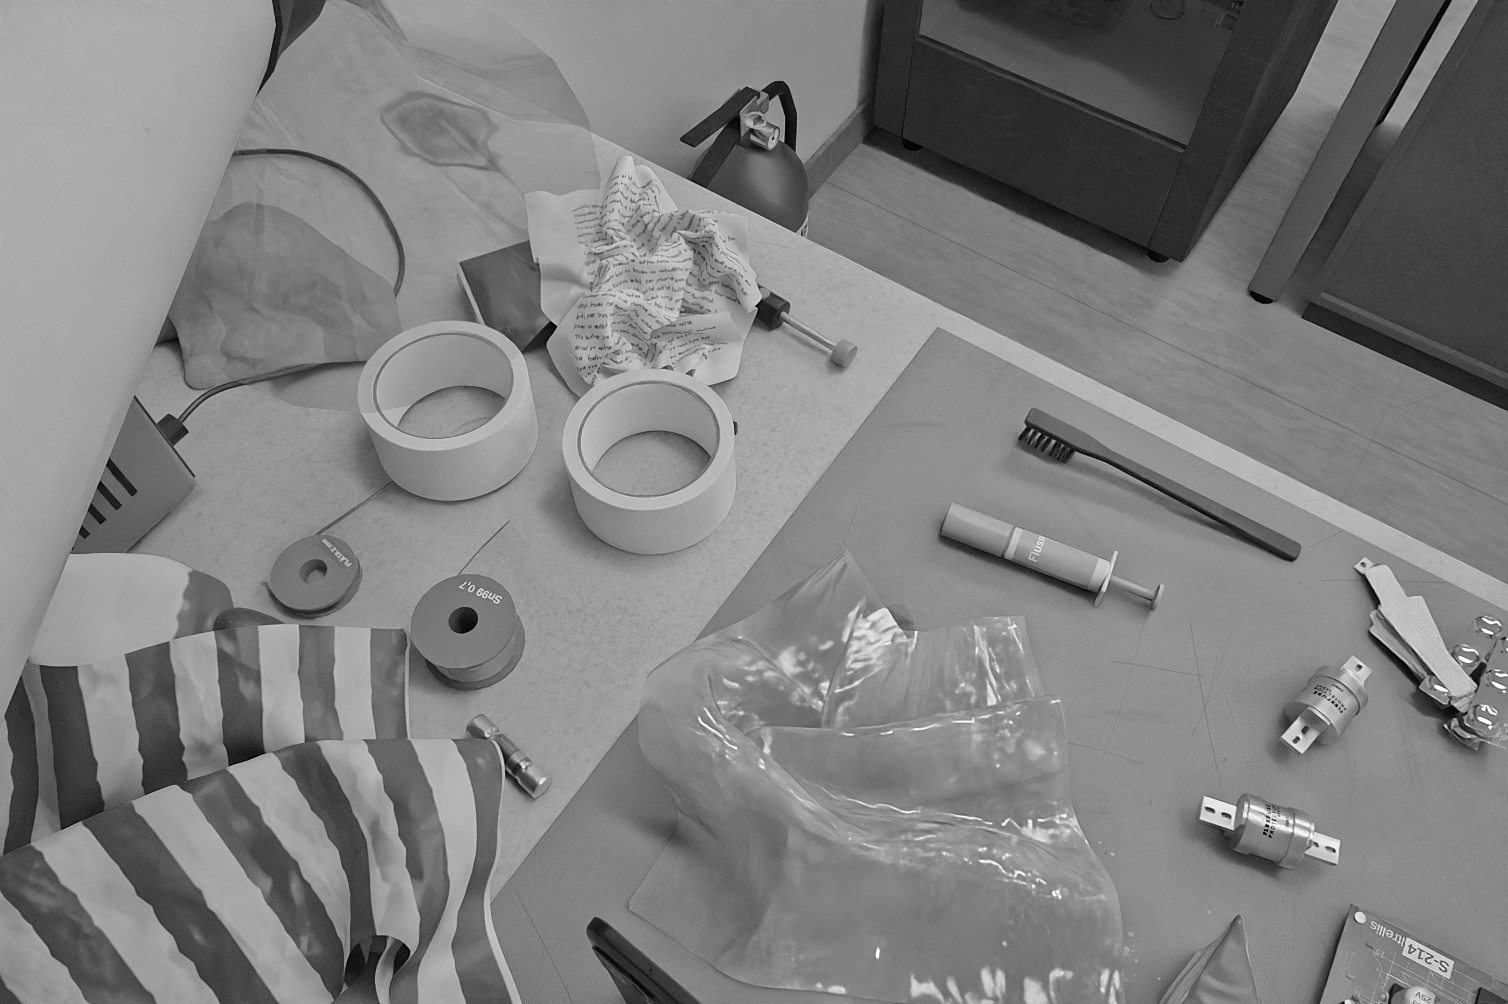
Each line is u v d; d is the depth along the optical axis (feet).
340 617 2.199
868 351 2.518
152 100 0.646
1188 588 2.218
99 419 0.567
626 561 2.258
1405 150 5.335
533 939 1.897
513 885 1.941
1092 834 1.981
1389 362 6.219
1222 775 2.032
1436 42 7.538
